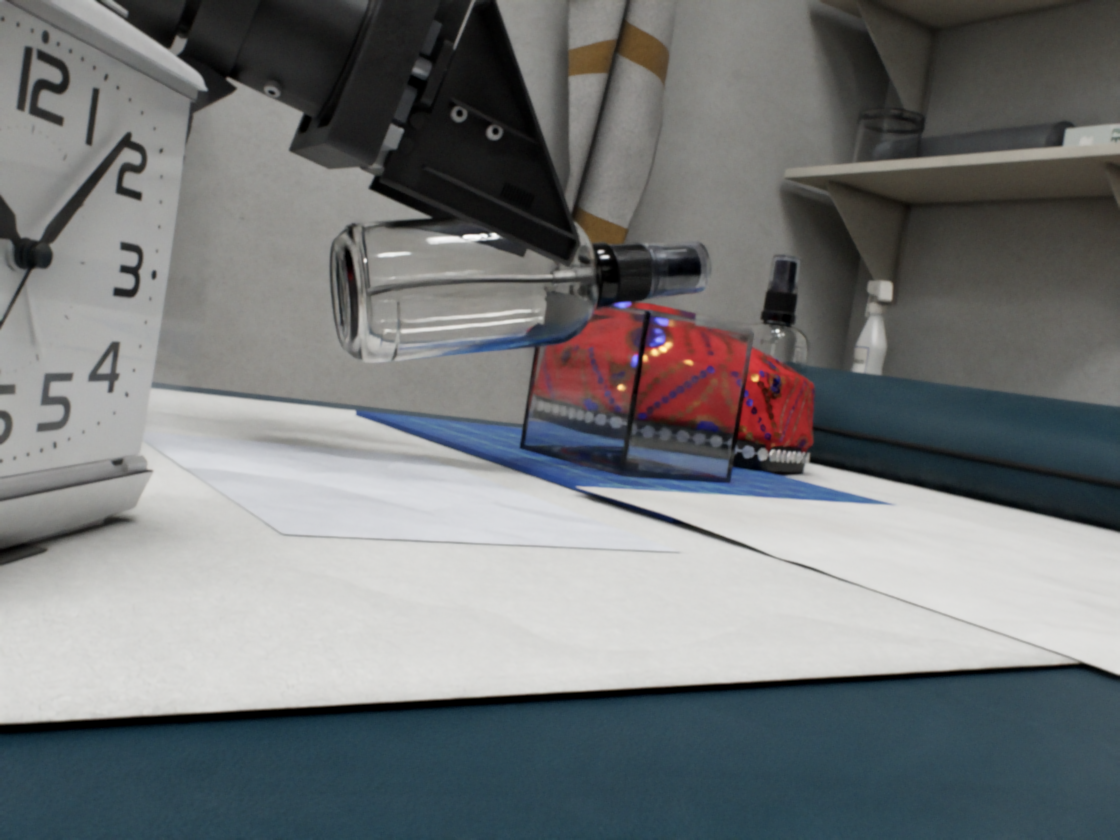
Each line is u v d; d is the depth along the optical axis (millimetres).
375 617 212
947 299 2134
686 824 147
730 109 2103
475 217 416
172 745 144
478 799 143
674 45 2018
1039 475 730
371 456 458
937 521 525
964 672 255
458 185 410
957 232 2132
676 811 150
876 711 212
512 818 139
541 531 334
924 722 210
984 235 2080
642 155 1833
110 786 130
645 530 372
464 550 288
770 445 674
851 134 2277
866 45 2271
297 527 281
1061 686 257
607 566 298
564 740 170
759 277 2189
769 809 156
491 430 661
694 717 191
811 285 2265
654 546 340
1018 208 2026
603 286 456
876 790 170
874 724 204
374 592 230
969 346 2081
